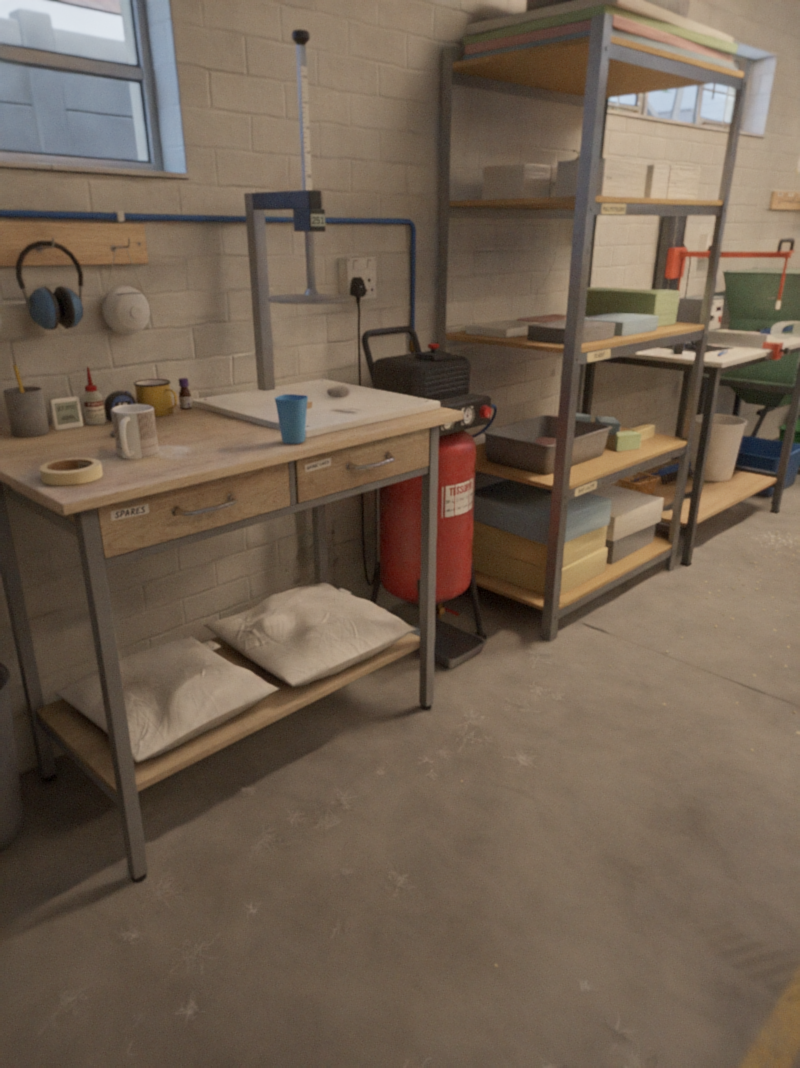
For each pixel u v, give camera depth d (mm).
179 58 1892
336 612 2194
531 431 2988
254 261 2068
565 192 2377
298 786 2020
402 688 2449
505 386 3118
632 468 2832
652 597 3059
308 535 2577
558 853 1806
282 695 2016
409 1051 1381
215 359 2163
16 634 1883
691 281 3971
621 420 3845
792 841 1850
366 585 2842
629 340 2583
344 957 1552
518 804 1957
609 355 2519
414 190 2516
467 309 2841
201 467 1544
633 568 3053
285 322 2295
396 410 1953
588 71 2122
